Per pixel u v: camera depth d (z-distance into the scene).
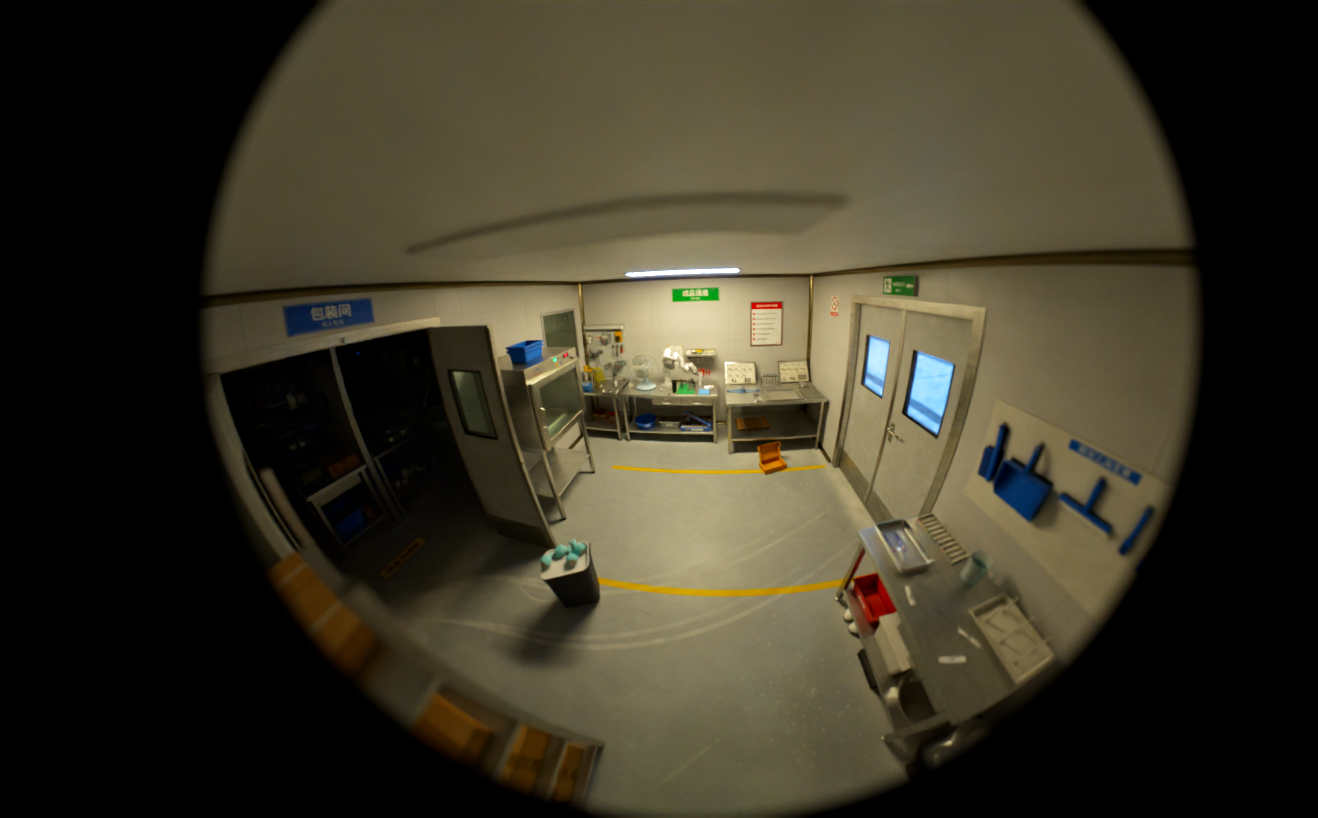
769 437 3.021
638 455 3.076
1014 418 0.720
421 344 4.049
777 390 3.201
